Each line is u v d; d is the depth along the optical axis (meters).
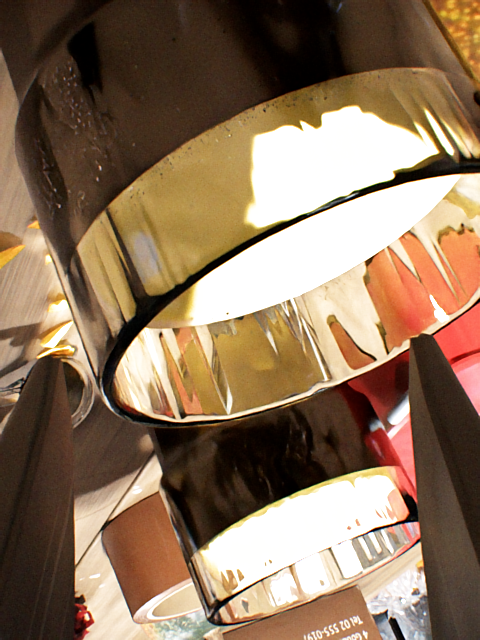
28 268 0.396
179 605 0.708
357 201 0.249
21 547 0.141
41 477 0.151
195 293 0.257
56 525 0.159
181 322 0.265
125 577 0.665
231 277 0.257
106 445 0.566
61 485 0.162
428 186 0.256
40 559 0.150
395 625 5.175
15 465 0.149
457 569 0.144
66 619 0.163
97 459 0.578
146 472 0.622
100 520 0.663
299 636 1.120
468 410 0.152
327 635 1.127
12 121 0.325
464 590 0.141
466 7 0.279
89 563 0.729
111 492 0.629
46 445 0.154
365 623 1.142
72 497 0.171
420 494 0.166
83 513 0.641
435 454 0.152
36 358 0.456
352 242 0.265
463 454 0.146
